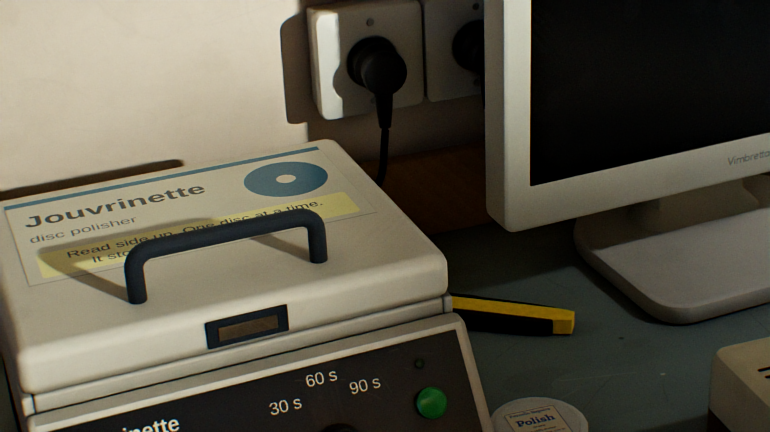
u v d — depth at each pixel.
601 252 1.004
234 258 0.727
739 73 0.947
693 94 0.937
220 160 0.848
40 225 0.773
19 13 0.922
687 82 0.931
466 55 0.994
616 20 0.886
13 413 0.870
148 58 0.967
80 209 0.790
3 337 0.715
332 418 0.687
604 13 0.880
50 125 0.962
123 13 0.947
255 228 0.694
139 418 0.659
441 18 0.993
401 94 1.007
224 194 0.801
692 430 0.823
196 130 1.003
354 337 0.708
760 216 1.048
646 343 0.916
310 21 0.983
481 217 1.085
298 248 0.734
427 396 0.699
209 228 0.688
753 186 1.098
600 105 0.909
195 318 0.677
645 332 0.929
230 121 1.009
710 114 0.951
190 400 0.668
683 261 0.987
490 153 0.911
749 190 1.091
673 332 0.927
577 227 1.045
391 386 0.699
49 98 0.954
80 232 0.762
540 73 0.879
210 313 0.679
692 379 0.874
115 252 0.738
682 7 0.904
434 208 1.065
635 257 0.995
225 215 0.775
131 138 0.988
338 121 1.041
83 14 0.938
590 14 0.876
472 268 1.023
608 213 1.063
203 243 0.685
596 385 0.872
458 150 1.055
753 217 1.047
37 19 0.928
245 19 0.980
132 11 0.949
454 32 1.002
